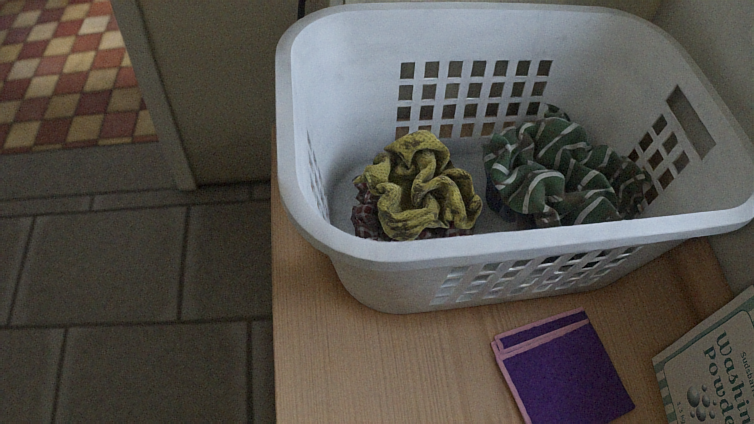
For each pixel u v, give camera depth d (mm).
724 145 553
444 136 844
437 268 501
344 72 674
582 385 604
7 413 1345
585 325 652
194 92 1506
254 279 1670
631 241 452
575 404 590
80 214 1777
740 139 531
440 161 693
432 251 426
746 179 512
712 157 572
